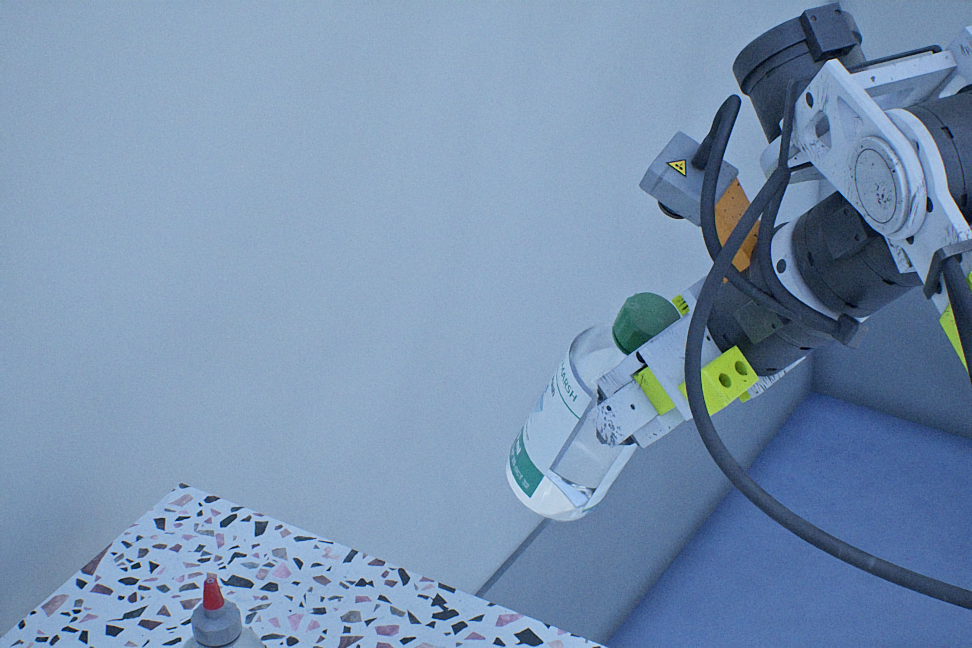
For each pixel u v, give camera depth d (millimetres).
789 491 2930
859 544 2825
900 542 2825
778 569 2788
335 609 1473
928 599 2724
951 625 2679
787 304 912
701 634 2684
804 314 914
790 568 2788
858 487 2932
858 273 908
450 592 1484
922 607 2711
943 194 812
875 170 831
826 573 2777
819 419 3074
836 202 916
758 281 946
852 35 920
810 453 3004
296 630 1456
